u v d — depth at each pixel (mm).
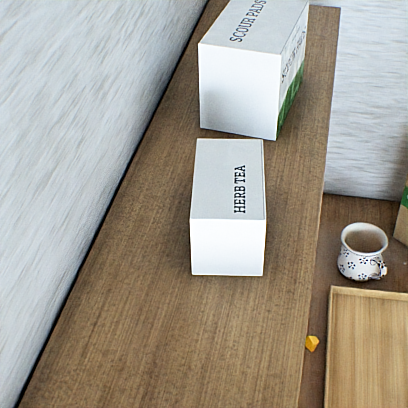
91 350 598
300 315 626
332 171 1474
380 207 1471
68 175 623
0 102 473
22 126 514
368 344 1180
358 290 1260
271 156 815
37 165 551
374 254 1240
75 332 614
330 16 1113
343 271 1297
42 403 556
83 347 601
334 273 1322
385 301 1256
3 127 482
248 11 851
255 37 796
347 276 1295
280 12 848
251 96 809
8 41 472
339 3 1222
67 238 640
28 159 532
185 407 552
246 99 814
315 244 699
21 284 547
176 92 931
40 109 543
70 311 633
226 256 648
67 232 638
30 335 577
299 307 633
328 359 1139
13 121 497
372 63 1287
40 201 566
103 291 652
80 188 660
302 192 763
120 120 762
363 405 1085
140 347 600
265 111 816
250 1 875
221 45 781
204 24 1094
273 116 817
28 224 547
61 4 556
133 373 579
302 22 856
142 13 794
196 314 629
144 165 805
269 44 782
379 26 1235
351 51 1280
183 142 840
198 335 610
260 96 805
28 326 571
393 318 1224
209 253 647
